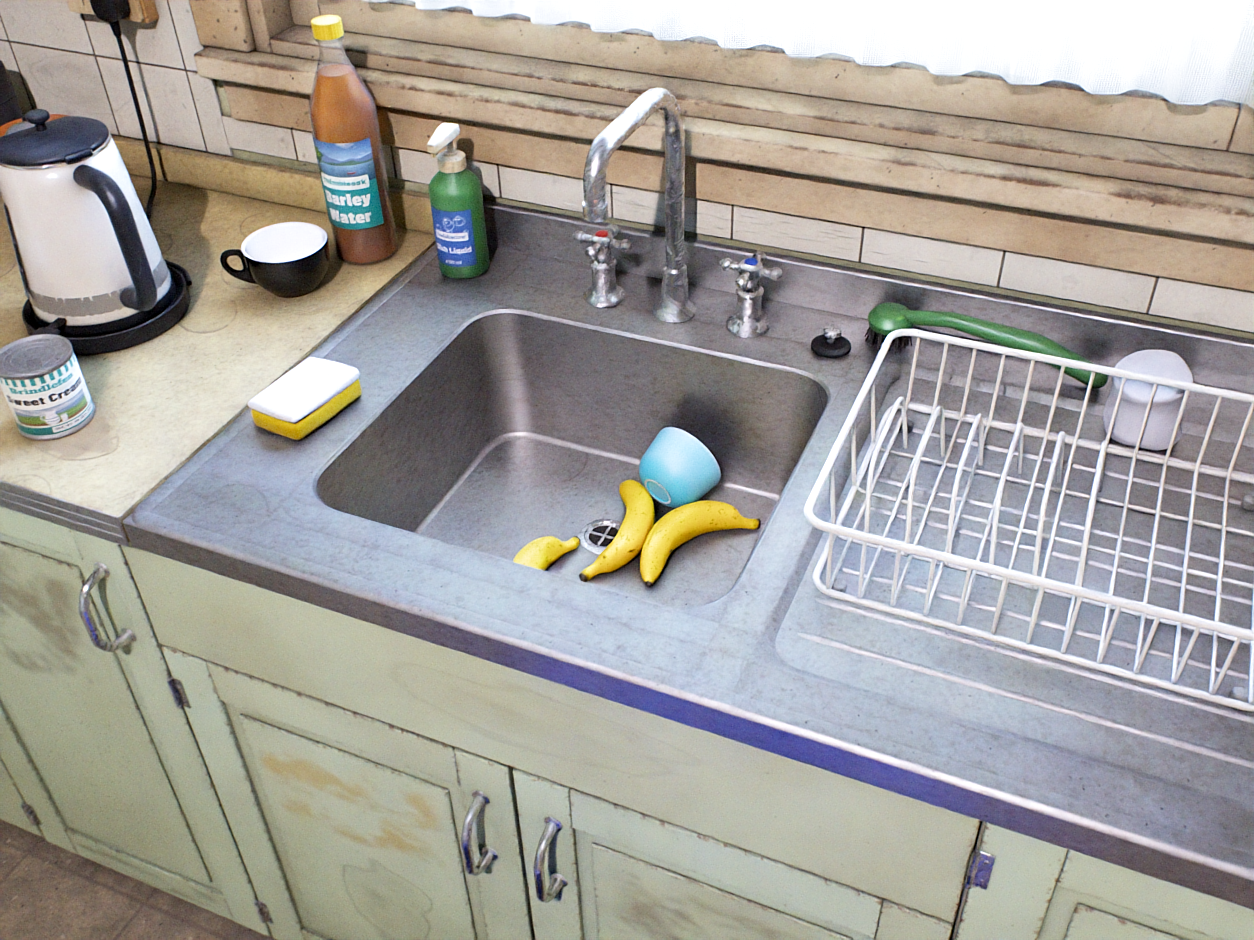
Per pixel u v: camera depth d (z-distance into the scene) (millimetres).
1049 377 1281
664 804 1073
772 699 948
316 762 1294
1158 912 896
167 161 1675
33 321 1382
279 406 1212
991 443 1206
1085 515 1118
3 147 1263
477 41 1444
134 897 1832
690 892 1146
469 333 1403
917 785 903
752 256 1389
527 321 1416
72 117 1321
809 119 1280
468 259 1452
